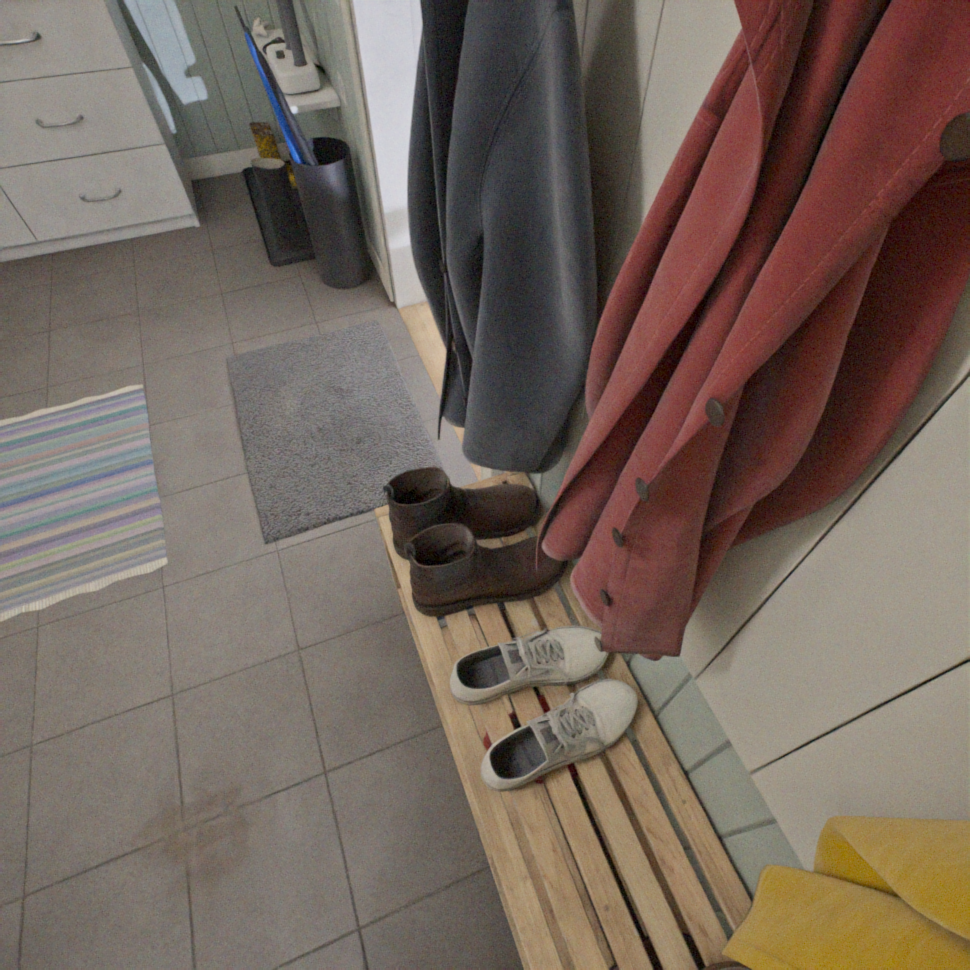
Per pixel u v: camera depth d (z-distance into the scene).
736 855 0.864
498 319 0.688
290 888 1.223
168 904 1.206
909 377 0.335
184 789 1.325
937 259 0.296
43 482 1.791
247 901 1.210
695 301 0.320
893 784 0.489
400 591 1.455
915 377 0.334
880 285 0.331
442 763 1.362
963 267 0.290
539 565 0.677
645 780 0.927
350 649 1.513
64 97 2.079
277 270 2.410
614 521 0.479
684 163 0.311
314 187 2.012
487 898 1.216
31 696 1.438
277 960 1.157
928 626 0.410
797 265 0.275
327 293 2.329
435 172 0.600
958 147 0.229
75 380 2.047
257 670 1.480
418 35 1.625
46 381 2.040
